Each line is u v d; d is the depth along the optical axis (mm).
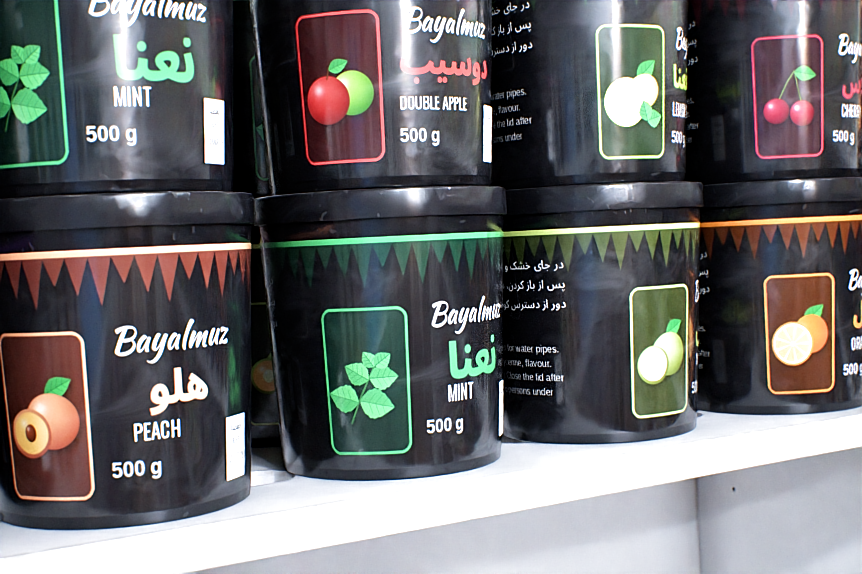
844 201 640
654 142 584
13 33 444
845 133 646
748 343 646
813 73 634
